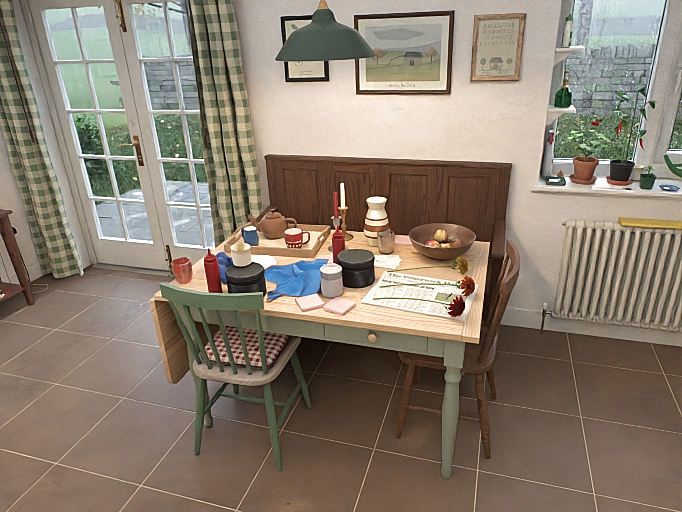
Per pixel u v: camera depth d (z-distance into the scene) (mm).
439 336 1738
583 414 2392
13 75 3326
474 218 2871
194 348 2067
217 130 2998
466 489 2031
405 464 2158
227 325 2080
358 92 2797
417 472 2117
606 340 2933
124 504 2026
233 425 2410
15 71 3341
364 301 1934
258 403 2546
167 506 2010
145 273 3989
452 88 2662
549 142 2794
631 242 2665
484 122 2685
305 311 1894
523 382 2619
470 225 2895
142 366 2867
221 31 2788
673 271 2665
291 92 2931
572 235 2791
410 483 2068
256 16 2811
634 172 2701
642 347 2859
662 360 2744
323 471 2140
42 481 2146
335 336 1935
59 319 3383
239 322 1866
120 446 2313
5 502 2055
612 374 2652
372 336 1848
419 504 1976
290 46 1772
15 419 2504
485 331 2262
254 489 2069
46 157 3541
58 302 3603
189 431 2385
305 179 3085
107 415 2506
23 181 3688
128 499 2047
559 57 2480
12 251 3385
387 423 2385
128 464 2214
